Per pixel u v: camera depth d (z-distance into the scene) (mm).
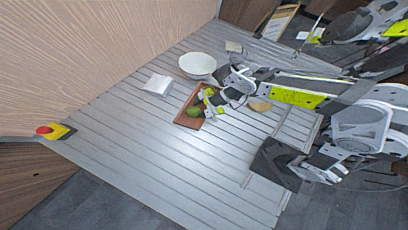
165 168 440
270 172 445
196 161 460
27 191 769
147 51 561
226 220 399
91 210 1040
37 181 775
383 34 251
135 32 453
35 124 404
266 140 491
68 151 430
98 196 1081
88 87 459
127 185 409
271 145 480
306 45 2193
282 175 436
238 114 552
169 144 473
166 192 412
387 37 259
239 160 476
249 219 406
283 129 545
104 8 337
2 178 585
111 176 414
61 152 427
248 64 677
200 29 750
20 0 232
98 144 448
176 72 608
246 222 402
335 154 221
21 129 383
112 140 469
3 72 277
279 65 699
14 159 566
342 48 2264
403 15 212
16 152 551
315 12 2402
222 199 420
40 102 372
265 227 402
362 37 255
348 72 459
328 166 251
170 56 644
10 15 235
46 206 1022
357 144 171
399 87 142
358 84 162
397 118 129
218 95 359
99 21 348
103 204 1063
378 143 153
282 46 765
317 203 1230
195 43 699
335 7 2426
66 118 472
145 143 466
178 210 397
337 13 2361
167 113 522
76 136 451
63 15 287
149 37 517
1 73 275
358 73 441
